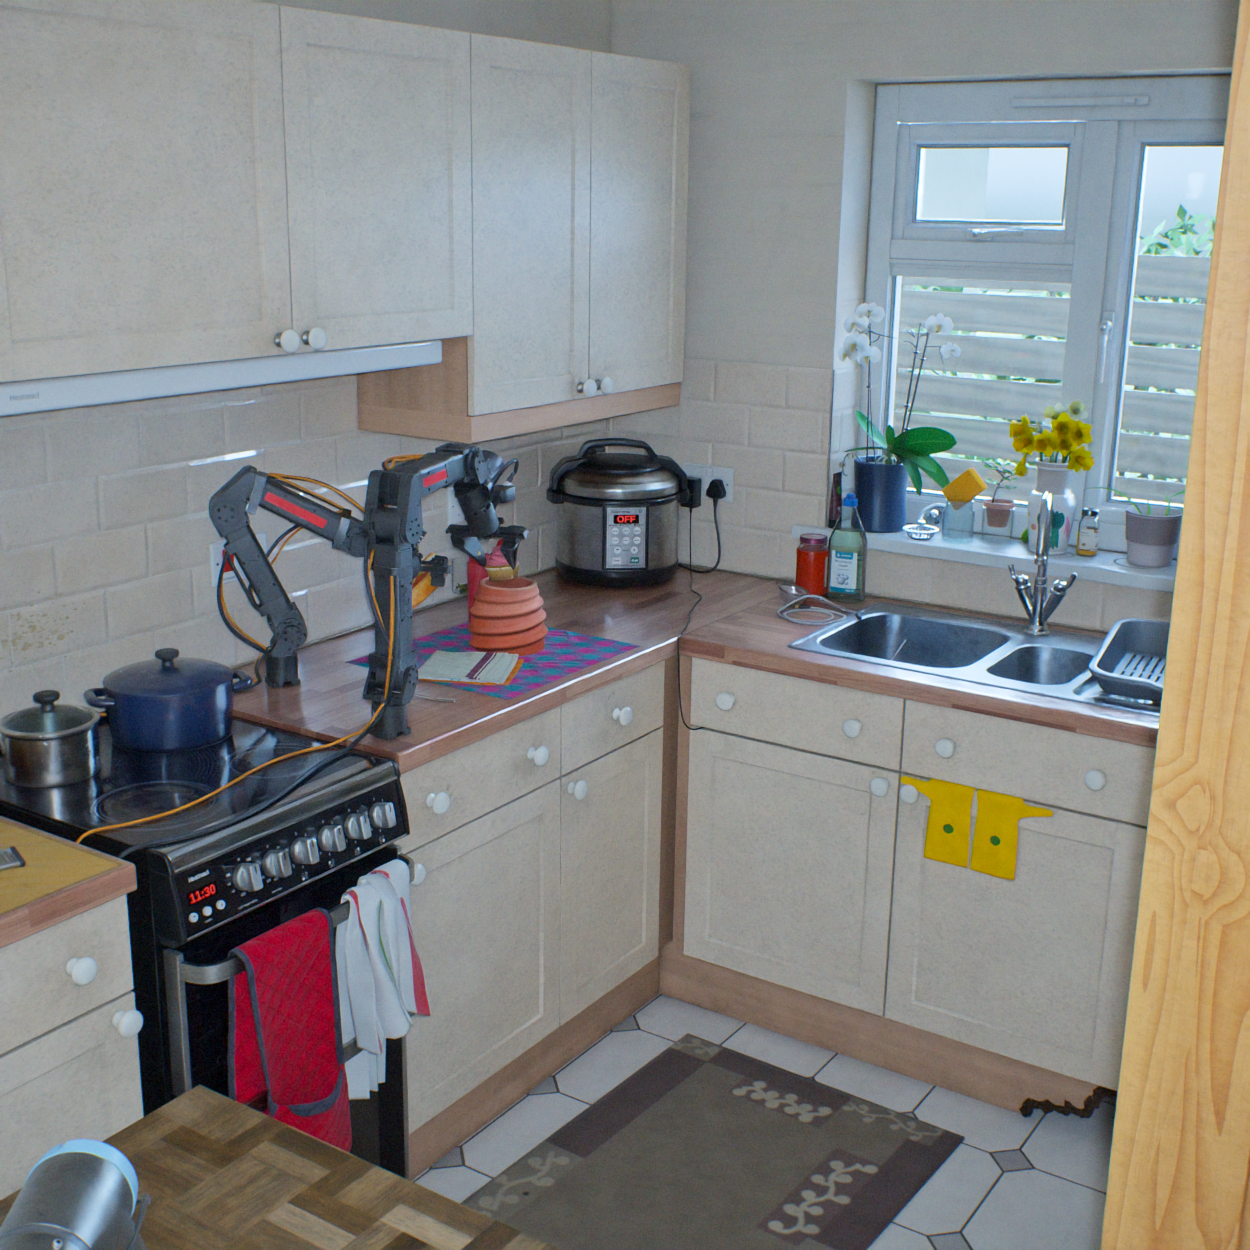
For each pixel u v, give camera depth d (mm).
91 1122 2237
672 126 3552
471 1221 1739
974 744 3063
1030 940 3093
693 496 3920
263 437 3070
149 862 2266
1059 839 3013
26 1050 2114
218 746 2694
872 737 3185
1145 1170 1268
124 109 2319
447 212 2957
